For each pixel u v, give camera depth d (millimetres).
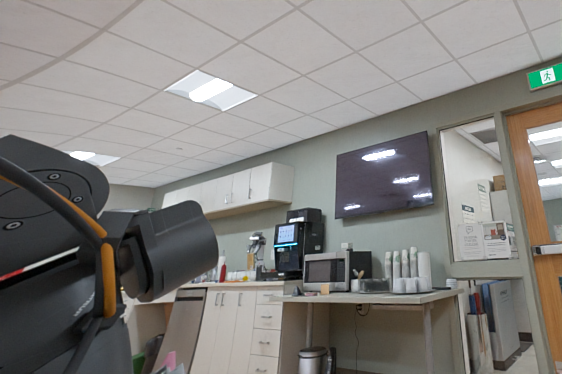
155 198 6369
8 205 232
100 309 240
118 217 252
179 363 3527
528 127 3005
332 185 3957
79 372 242
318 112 3708
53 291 243
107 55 2584
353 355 3159
